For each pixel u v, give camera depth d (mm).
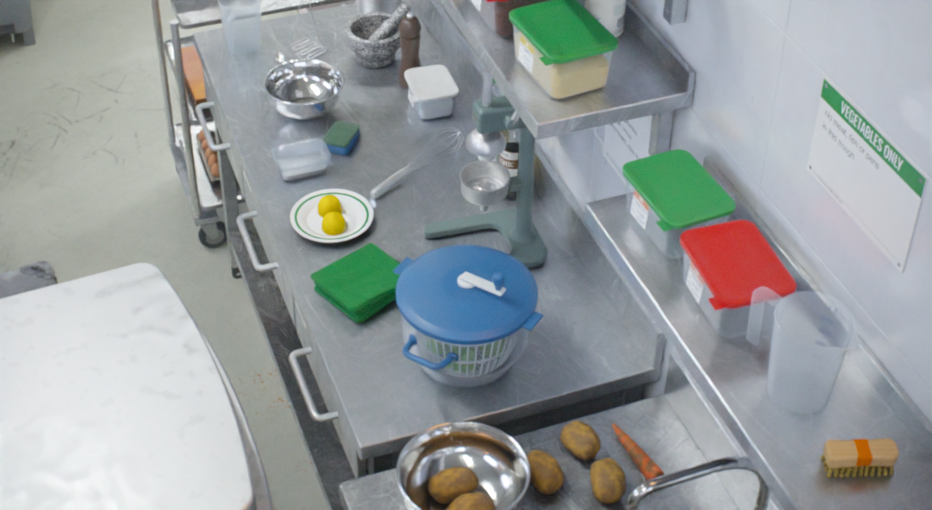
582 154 3040
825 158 2088
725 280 2123
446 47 3770
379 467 2728
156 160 4833
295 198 3275
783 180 2230
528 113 2415
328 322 2932
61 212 4590
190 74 4271
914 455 1937
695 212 2259
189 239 4488
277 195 3283
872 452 1892
